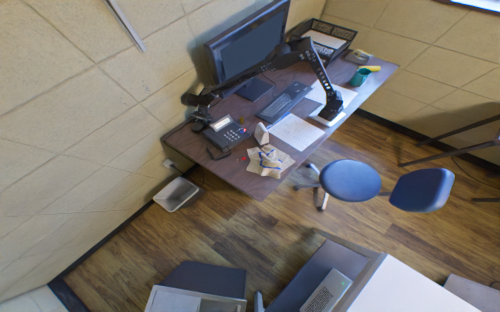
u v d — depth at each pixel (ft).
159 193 4.129
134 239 4.721
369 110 5.526
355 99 3.259
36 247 2.951
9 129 1.568
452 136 4.737
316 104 3.257
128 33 1.664
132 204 4.249
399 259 4.249
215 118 3.242
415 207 2.480
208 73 2.821
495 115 3.638
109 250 4.643
